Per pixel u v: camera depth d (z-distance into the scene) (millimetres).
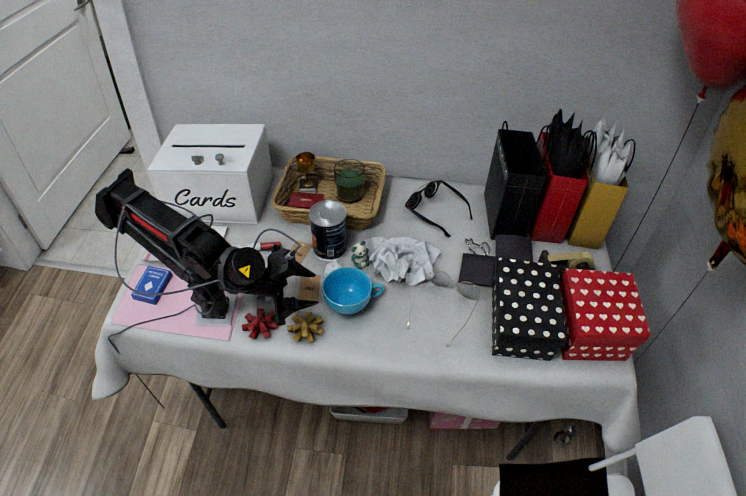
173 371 1094
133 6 1033
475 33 1032
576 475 1065
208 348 989
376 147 1319
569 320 954
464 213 1262
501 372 955
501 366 962
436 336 1009
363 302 990
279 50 1119
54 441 1478
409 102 1198
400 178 1351
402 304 1063
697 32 708
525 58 1061
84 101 2214
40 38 1780
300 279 1103
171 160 1115
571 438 1570
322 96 1211
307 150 1351
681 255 1233
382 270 1095
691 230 1186
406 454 1543
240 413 1624
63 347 1752
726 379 939
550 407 1029
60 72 1974
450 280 1069
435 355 978
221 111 1273
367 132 1284
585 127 1179
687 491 789
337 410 1645
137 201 846
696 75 801
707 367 1029
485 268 1102
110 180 2469
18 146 1799
